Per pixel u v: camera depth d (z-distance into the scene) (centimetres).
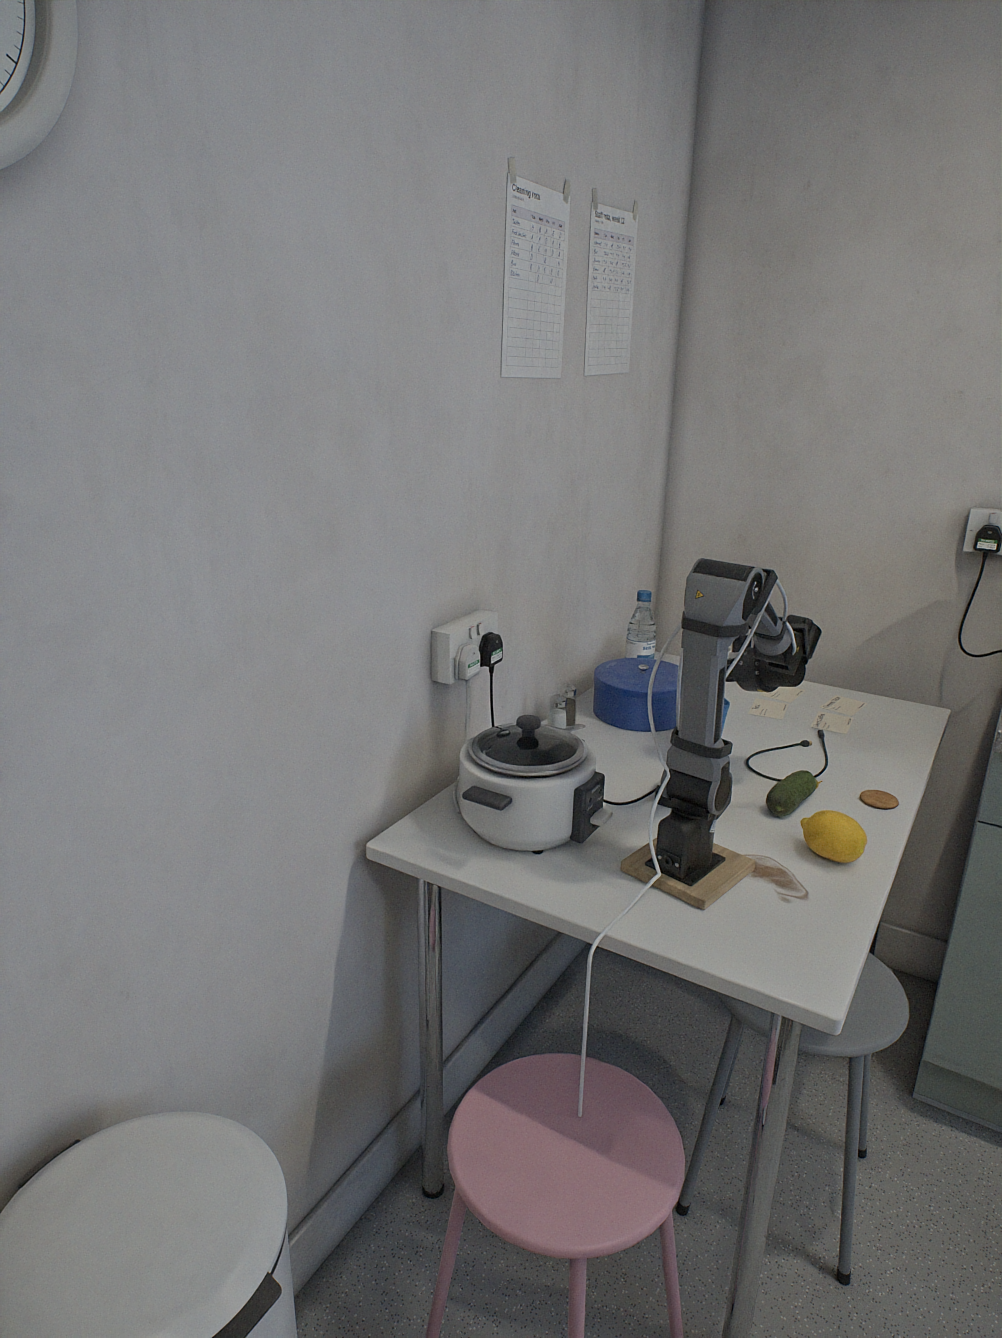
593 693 195.0
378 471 124.2
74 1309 78.9
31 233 77.7
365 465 121.6
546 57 139.4
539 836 129.9
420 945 142.9
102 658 92.2
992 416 179.3
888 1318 143.0
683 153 189.9
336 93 104.2
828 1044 136.3
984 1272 150.4
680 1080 188.4
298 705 119.5
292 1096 135.7
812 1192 164.1
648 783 155.6
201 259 93.0
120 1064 105.0
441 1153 158.9
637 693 173.2
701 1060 193.8
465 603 150.4
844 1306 144.7
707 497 214.5
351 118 107.0
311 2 98.6
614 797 150.6
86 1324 77.9
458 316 133.0
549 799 128.1
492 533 153.5
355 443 119.0
